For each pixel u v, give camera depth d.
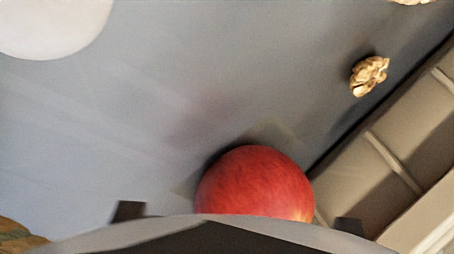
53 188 0.289
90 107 0.267
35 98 0.247
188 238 0.060
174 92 0.291
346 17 0.330
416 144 0.387
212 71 0.296
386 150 0.392
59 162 0.280
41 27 0.179
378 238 0.365
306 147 0.402
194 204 0.340
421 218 0.357
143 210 0.096
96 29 0.190
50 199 0.293
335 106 0.387
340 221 0.100
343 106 0.393
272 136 0.368
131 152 0.303
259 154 0.333
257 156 0.332
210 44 0.283
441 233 0.357
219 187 0.325
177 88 0.290
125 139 0.294
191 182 0.352
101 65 0.255
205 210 0.327
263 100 0.337
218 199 0.323
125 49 0.256
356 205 0.392
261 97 0.334
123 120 0.284
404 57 0.396
